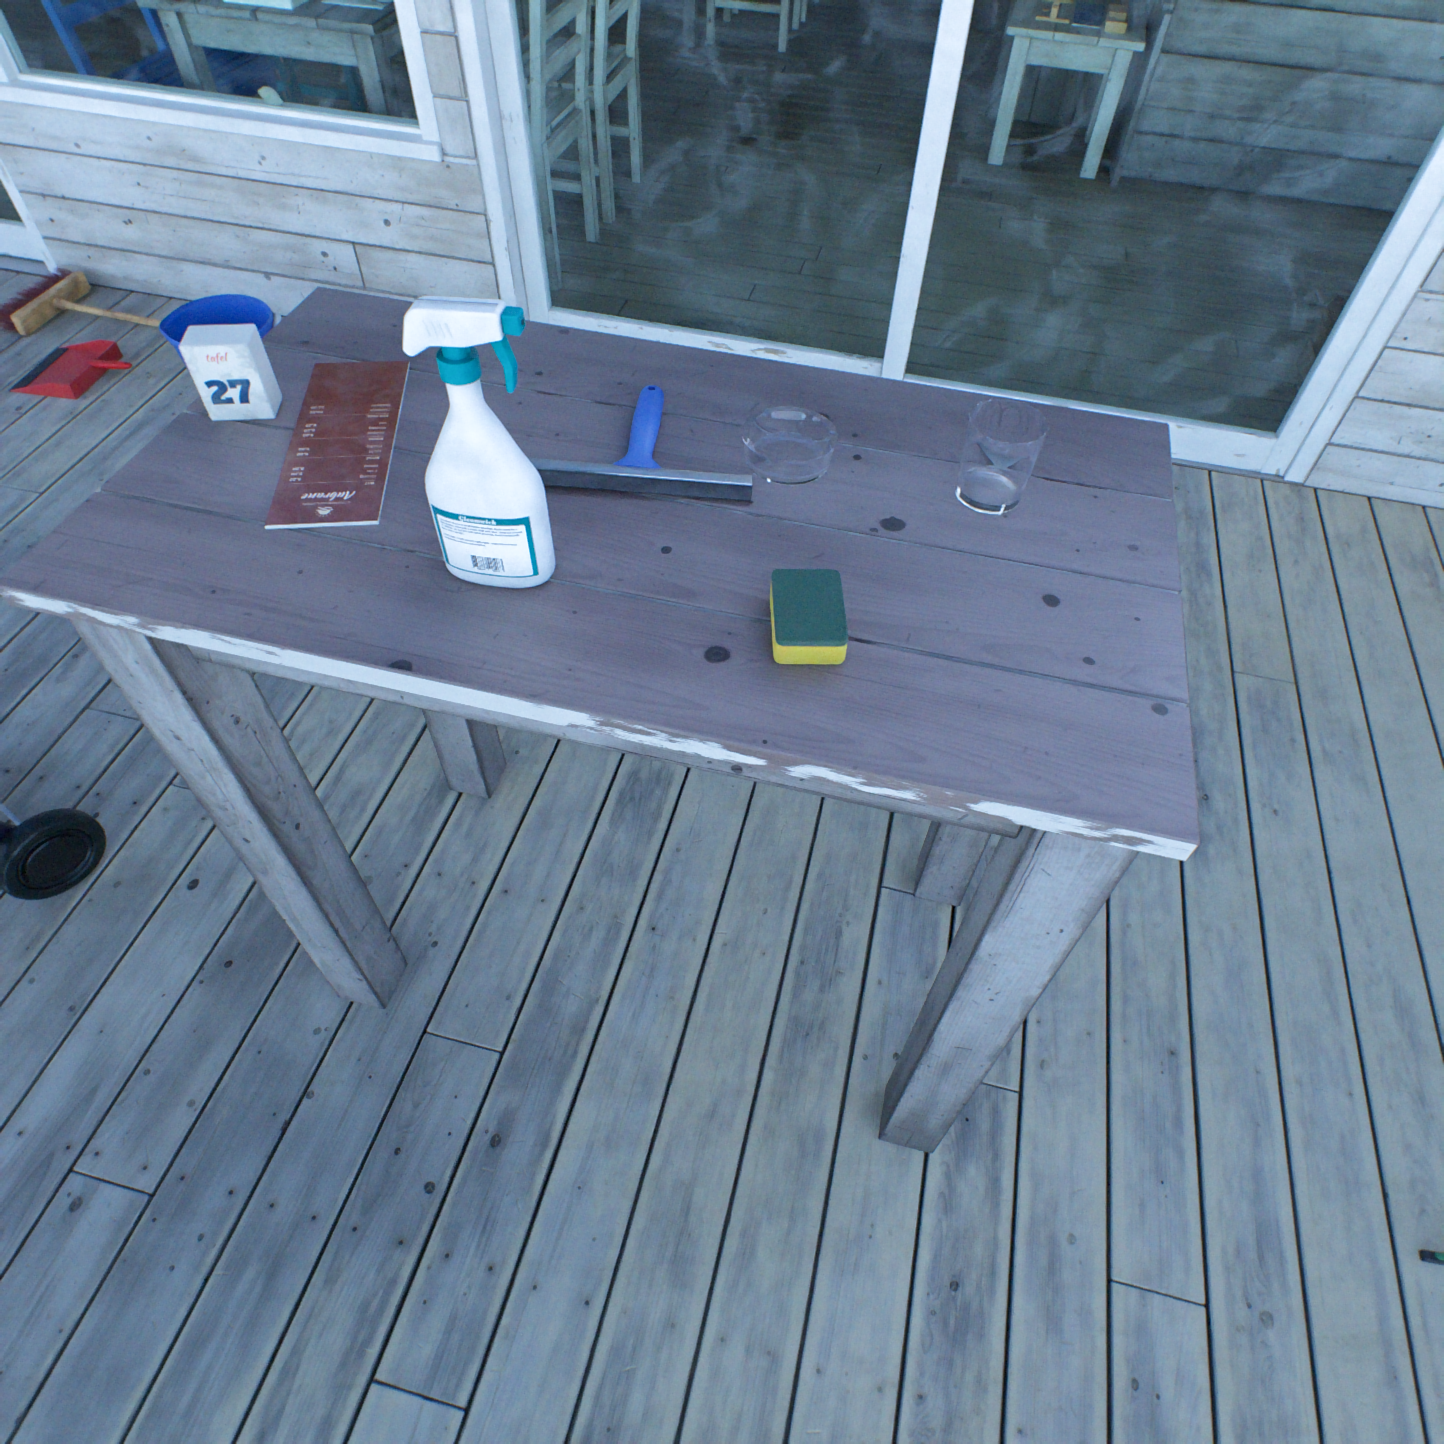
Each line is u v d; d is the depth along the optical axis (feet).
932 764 2.618
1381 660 7.515
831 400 3.723
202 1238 4.729
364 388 3.650
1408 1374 4.532
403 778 6.508
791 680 2.796
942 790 2.576
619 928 5.856
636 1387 4.403
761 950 5.794
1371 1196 5.025
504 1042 5.398
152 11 10.818
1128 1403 4.425
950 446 3.556
